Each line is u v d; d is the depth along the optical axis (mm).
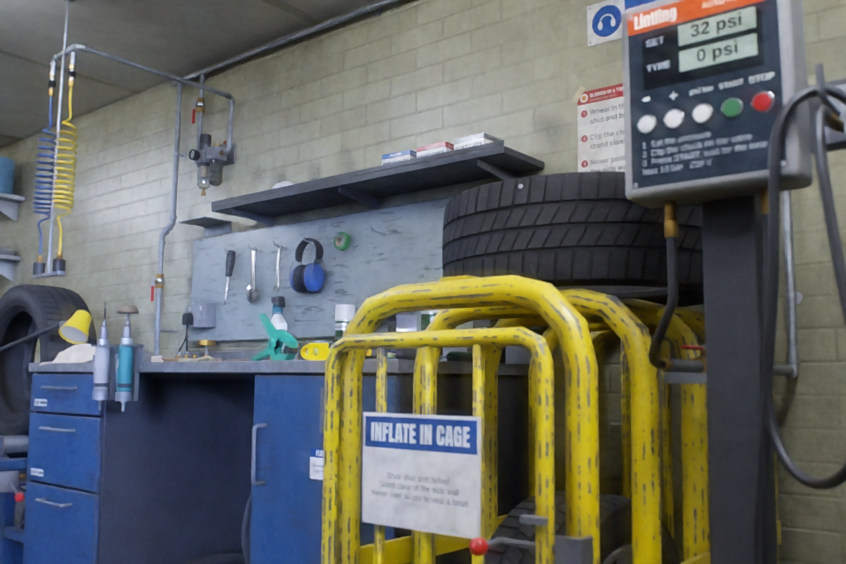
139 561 2583
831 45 1879
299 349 2144
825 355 1826
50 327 2916
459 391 1941
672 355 2053
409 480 1297
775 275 1054
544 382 1168
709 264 1205
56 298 3146
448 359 2013
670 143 1170
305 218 2965
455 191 2542
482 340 1241
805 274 1870
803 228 1883
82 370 2596
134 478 2591
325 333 2817
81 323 2865
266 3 2869
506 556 1492
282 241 3005
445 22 2635
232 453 2896
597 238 1432
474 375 1249
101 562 2482
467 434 1235
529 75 2409
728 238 1191
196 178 3418
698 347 1356
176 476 2712
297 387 1964
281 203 2836
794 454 1847
